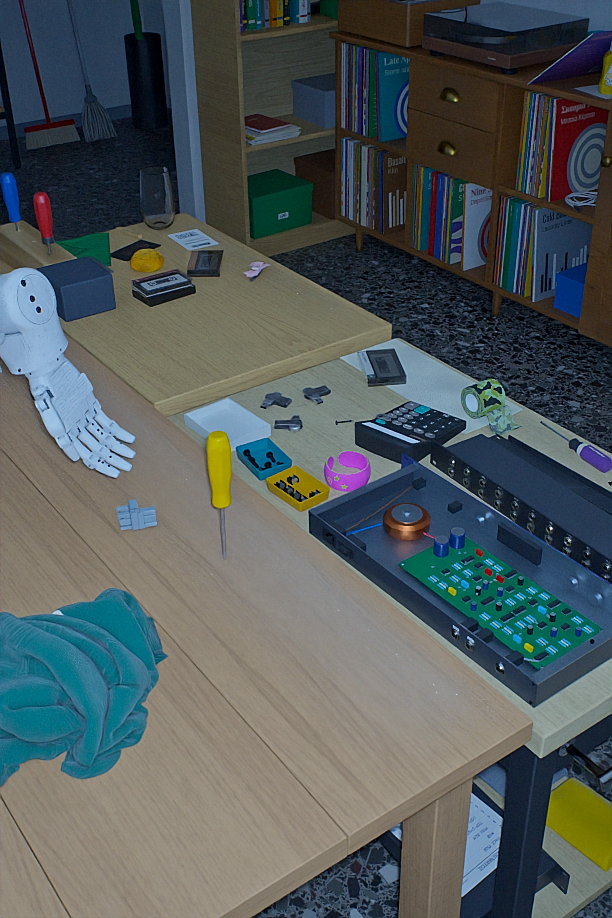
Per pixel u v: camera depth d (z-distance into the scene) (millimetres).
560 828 1664
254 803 1058
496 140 3482
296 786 1075
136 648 1182
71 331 2030
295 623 1283
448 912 1319
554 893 1580
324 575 1361
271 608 1307
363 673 1210
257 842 1019
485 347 3638
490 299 3975
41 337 1269
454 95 3544
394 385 1863
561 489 1517
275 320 2060
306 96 4307
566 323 3501
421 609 1336
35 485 1547
